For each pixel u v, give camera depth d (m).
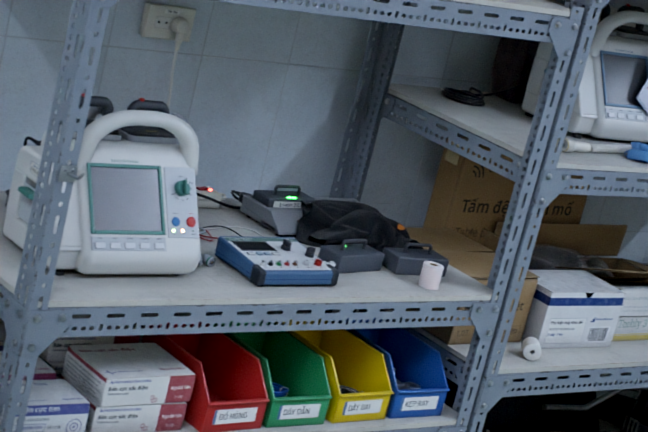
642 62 4.107
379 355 3.686
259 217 3.778
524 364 3.879
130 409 3.262
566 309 4.024
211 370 3.587
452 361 4.239
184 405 3.338
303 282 3.419
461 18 3.354
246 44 3.890
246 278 3.397
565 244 4.576
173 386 3.306
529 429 4.714
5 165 3.618
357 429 3.593
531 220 3.687
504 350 3.787
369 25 4.091
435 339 3.911
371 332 3.927
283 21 3.930
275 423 3.481
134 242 3.186
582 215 4.817
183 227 3.262
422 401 3.727
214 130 3.921
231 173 3.997
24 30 3.531
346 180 4.145
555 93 3.592
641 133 4.084
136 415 3.275
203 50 3.824
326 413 3.594
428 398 3.735
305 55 4.005
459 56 4.308
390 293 3.534
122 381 3.225
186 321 3.203
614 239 4.692
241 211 3.865
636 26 4.204
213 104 3.893
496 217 4.395
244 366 3.499
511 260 3.694
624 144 4.088
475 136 3.821
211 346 3.588
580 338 4.092
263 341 3.732
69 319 3.033
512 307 3.754
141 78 3.749
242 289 3.324
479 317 3.695
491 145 3.781
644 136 4.099
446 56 4.280
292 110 4.040
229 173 3.993
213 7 3.798
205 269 3.389
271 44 3.933
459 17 3.350
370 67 4.070
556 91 3.590
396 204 4.359
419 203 4.407
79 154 3.138
